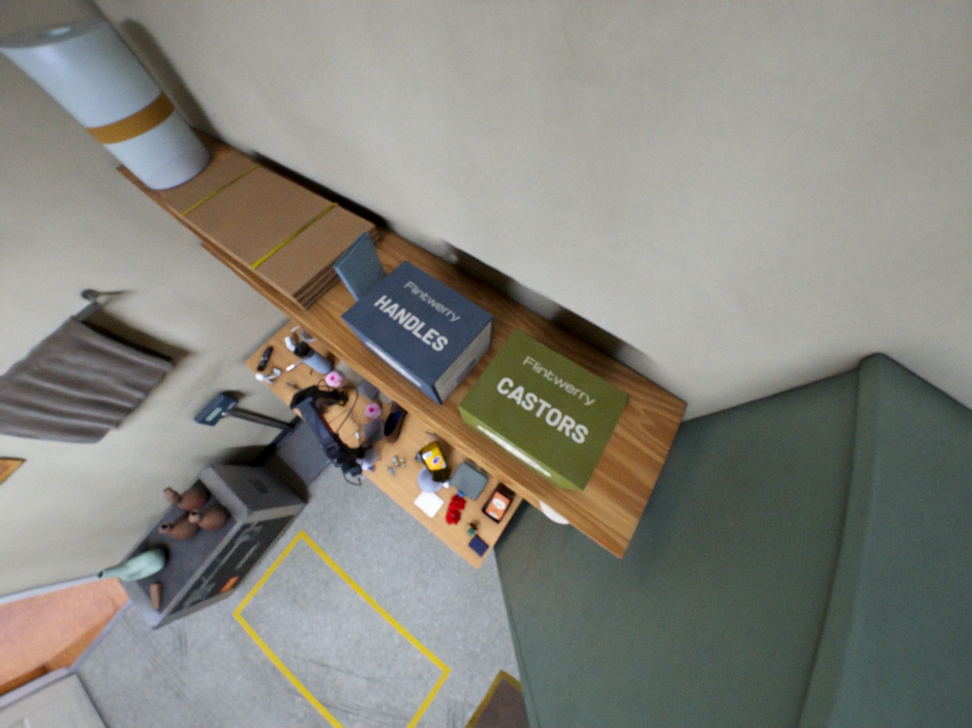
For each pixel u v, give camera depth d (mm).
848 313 211
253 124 566
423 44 251
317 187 629
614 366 463
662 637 260
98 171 690
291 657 1578
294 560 1802
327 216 532
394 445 1308
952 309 162
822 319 229
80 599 1614
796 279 221
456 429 417
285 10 295
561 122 241
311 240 505
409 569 1805
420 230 521
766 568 213
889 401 192
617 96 202
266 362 1454
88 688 1419
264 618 1657
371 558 1825
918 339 188
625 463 400
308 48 326
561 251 362
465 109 283
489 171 330
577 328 470
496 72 237
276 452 2031
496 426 320
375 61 293
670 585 294
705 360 353
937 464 172
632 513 373
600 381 345
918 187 136
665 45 163
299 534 1868
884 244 166
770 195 191
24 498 889
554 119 243
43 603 1584
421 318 378
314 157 533
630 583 354
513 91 243
